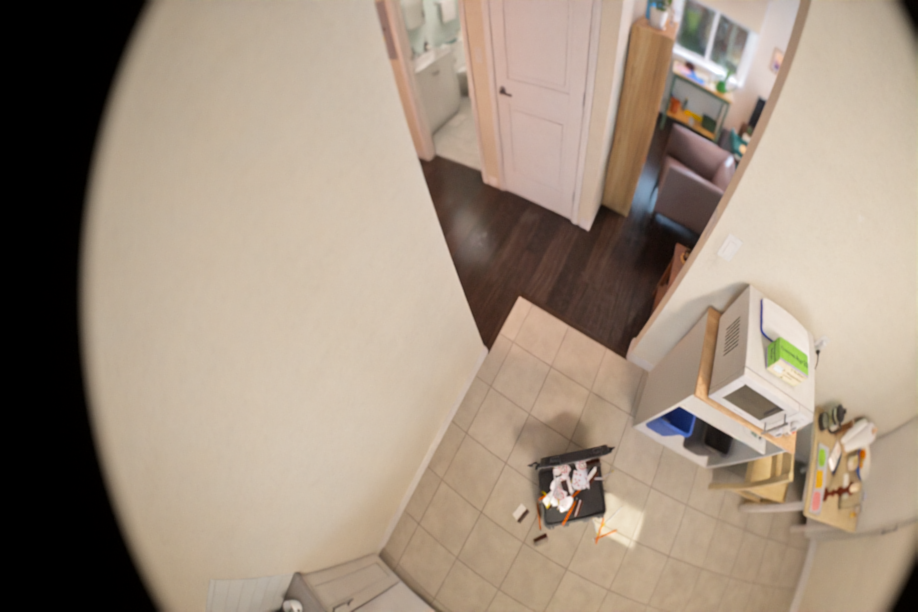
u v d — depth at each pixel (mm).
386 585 1075
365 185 627
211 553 225
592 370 1924
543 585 1304
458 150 3122
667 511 1447
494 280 2283
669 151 2291
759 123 582
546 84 1704
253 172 329
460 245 2461
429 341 1222
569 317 2113
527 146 2205
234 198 304
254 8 175
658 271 2269
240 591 296
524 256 2378
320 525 765
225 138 242
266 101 297
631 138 1968
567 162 2098
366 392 899
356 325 763
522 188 2603
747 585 1040
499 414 1815
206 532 230
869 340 512
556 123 1896
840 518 566
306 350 595
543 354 1993
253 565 395
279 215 421
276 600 473
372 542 1235
